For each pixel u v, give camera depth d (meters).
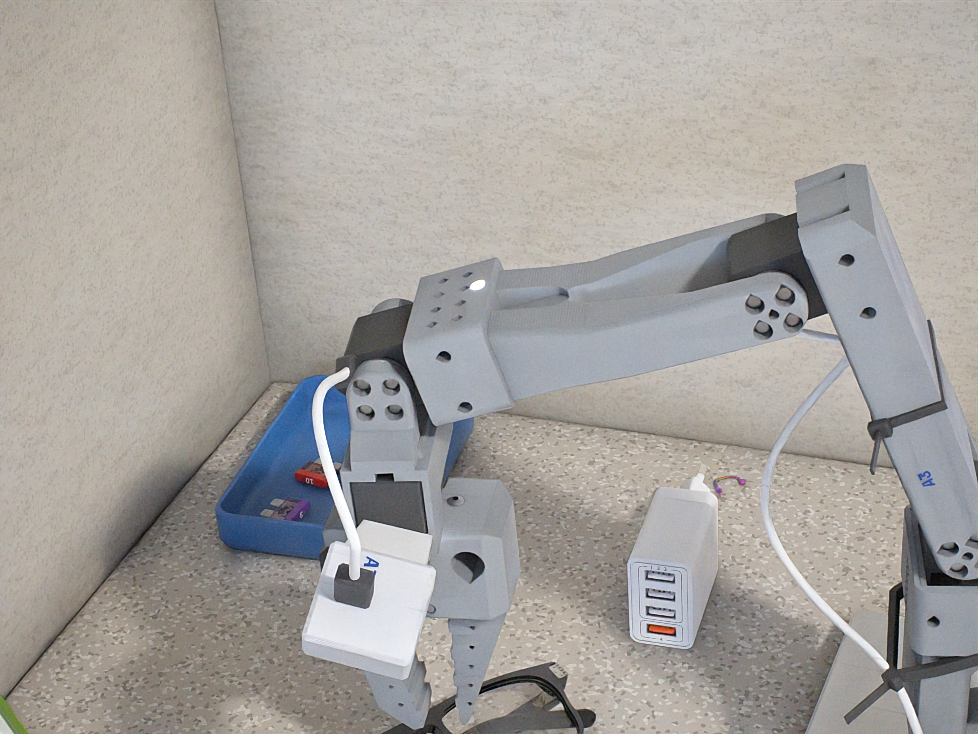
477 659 0.717
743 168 0.890
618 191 0.920
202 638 0.863
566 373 0.633
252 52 0.951
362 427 0.649
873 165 0.867
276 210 0.996
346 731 0.803
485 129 0.927
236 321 1.008
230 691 0.830
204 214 0.960
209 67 0.946
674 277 0.653
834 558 0.882
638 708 0.804
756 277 0.612
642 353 0.623
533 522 0.922
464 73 0.916
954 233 0.870
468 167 0.942
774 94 0.866
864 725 0.767
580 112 0.905
